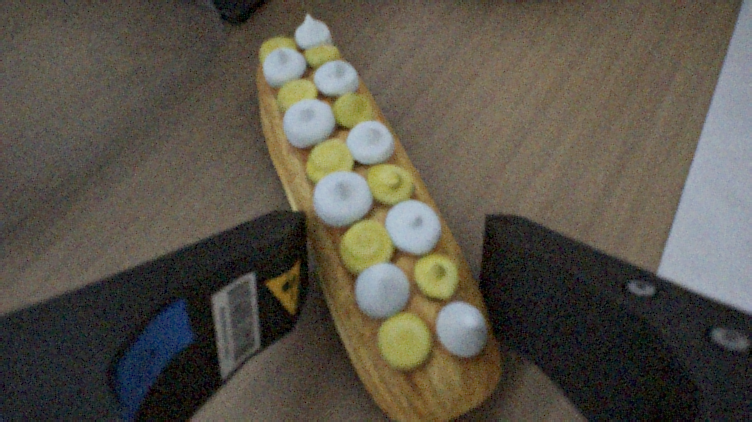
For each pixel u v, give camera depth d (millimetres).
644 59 154
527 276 80
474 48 162
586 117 142
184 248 78
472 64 158
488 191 129
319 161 102
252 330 82
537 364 81
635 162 131
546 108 145
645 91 146
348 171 102
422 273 88
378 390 89
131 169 142
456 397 84
